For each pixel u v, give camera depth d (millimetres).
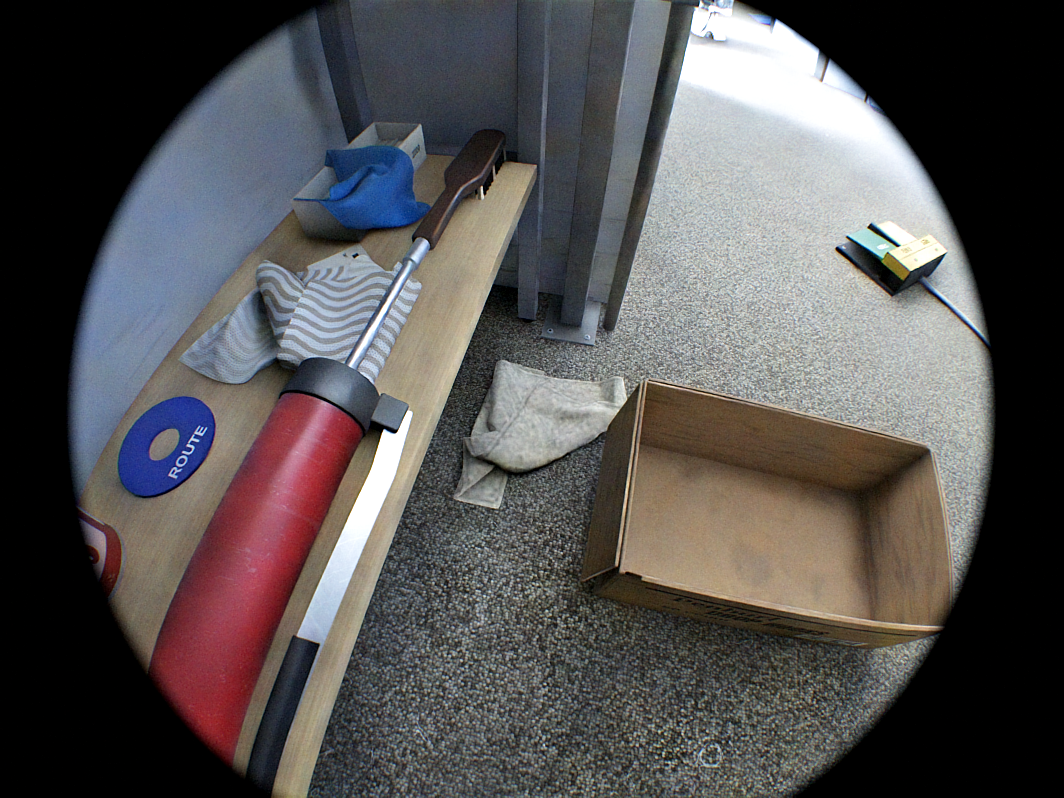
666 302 809
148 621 219
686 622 501
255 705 202
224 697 168
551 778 409
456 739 428
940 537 405
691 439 583
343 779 397
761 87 1628
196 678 161
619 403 653
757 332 772
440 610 504
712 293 828
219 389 316
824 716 433
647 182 517
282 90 446
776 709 443
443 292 379
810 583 519
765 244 932
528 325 767
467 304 371
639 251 895
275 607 202
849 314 814
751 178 1110
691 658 478
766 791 390
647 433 599
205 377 323
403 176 419
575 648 484
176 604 177
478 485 590
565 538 557
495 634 491
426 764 413
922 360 753
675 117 1330
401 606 505
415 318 360
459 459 616
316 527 233
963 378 734
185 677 159
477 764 415
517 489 593
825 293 846
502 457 571
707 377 710
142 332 356
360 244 417
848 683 452
